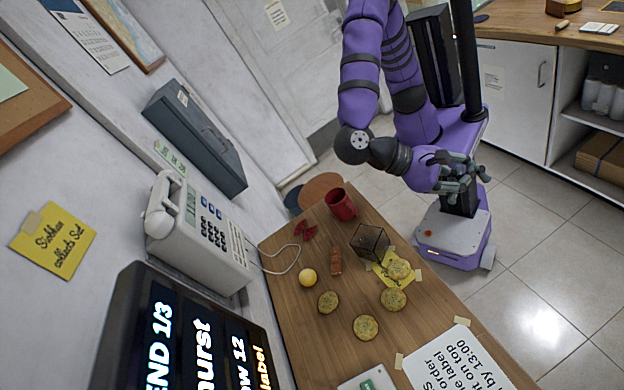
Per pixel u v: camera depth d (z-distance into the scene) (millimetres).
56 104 474
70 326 287
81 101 564
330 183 1541
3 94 363
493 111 1573
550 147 1366
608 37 835
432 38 803
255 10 2018
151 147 782
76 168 452
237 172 1127
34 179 359
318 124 2738
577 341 1008
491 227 1529
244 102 2264
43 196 357
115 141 622
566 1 1018
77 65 661
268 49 2203
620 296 1016
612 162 1165
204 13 1830
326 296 753
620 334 938
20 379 212
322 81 2512
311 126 2722
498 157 1815
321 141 2855
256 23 2069
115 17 1192
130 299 262
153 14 1727
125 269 301
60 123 478
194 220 536
